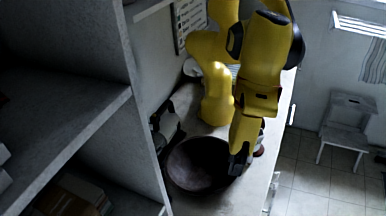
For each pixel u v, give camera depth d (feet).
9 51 1.422
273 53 1.361
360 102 5.637
